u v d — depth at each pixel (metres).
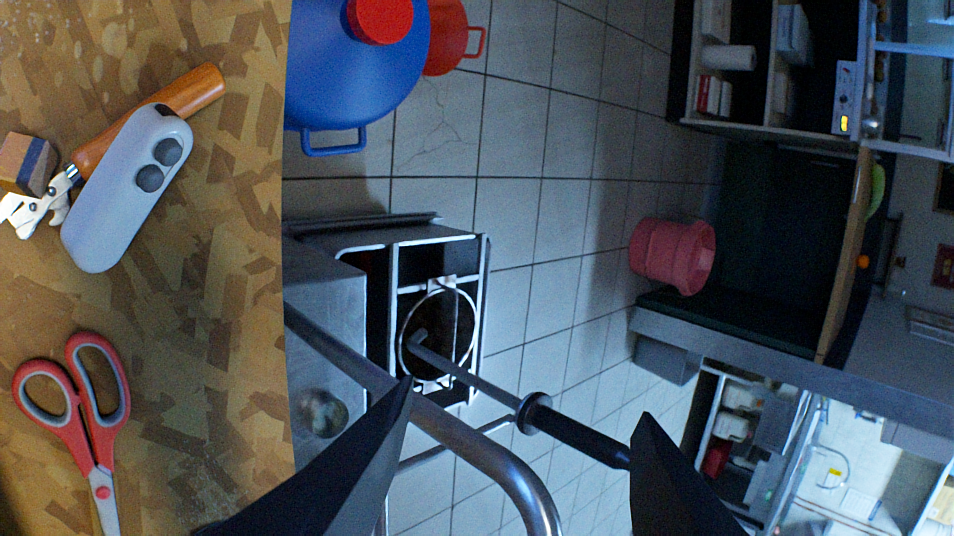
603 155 1.897
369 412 0.098
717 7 1.993
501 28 1.382
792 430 2.062
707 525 0.079
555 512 0.313
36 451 0.242
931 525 2.508
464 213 1.458
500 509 1.996
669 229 2.105
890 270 2.740
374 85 0.695
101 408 0.273
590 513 2.708
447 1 1.029
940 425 1.394
